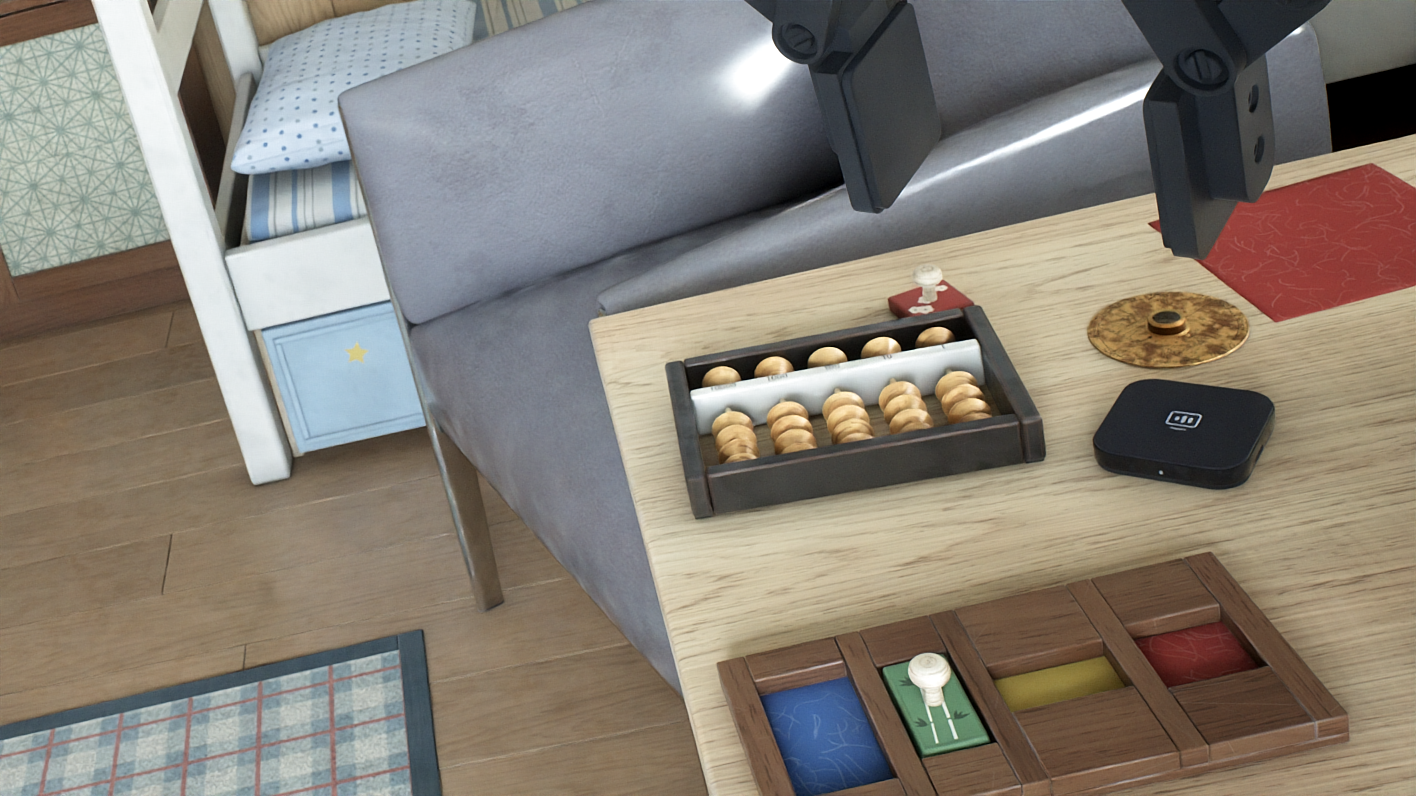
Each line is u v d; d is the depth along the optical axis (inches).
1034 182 56.49
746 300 49.00
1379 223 44.18
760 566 38.33
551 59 76.88
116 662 92.22
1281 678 30.85
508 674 83.20
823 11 14.22
